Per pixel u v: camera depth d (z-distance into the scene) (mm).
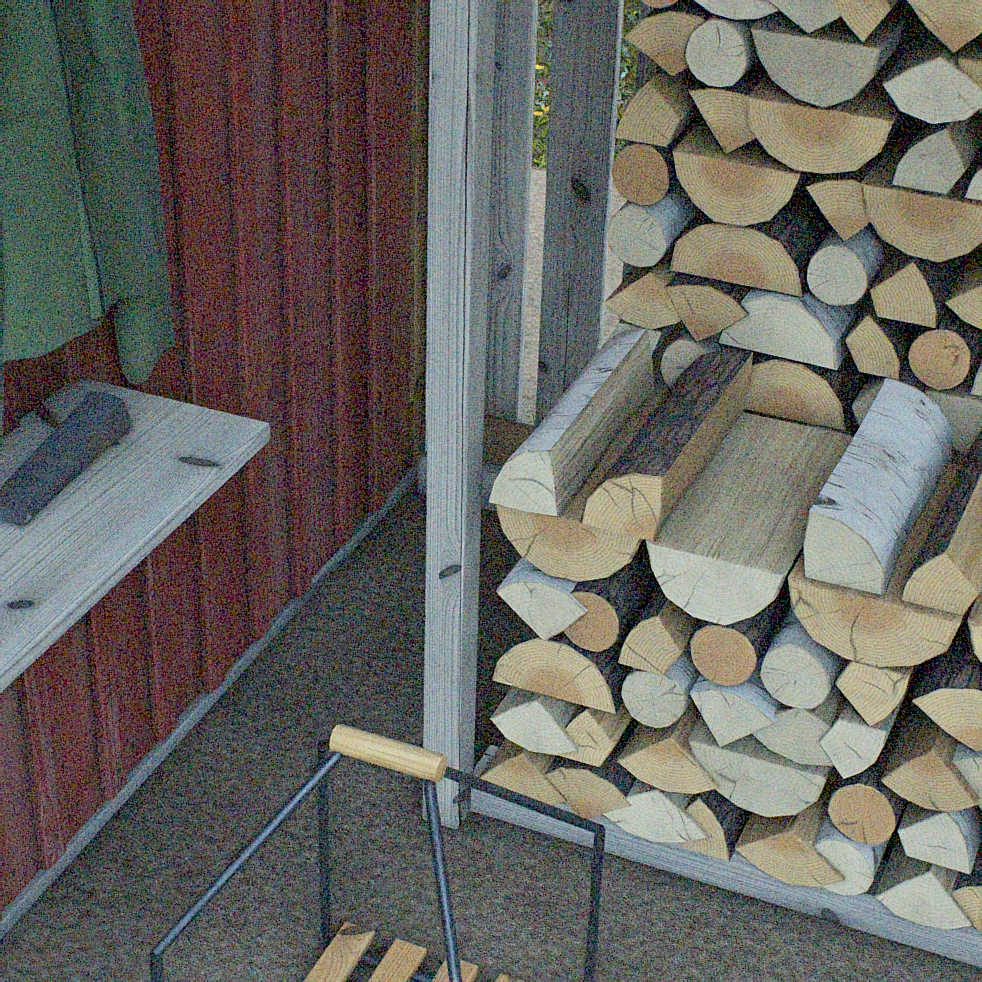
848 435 2407
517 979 2256
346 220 2725
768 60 2253
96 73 1909
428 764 1861
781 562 2167
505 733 2412
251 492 2649
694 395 2316
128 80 1947
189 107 2268
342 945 2293
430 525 2283
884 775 2219
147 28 2177
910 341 2425
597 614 2272
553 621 2296
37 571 1865
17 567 1870
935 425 2322
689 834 2374
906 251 2304
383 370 2965
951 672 2167
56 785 2343
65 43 1867
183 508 1976
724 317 2431
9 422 2076
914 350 2363
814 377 2428
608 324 3700
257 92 2440
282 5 2420
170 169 2290
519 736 2405
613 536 2218
